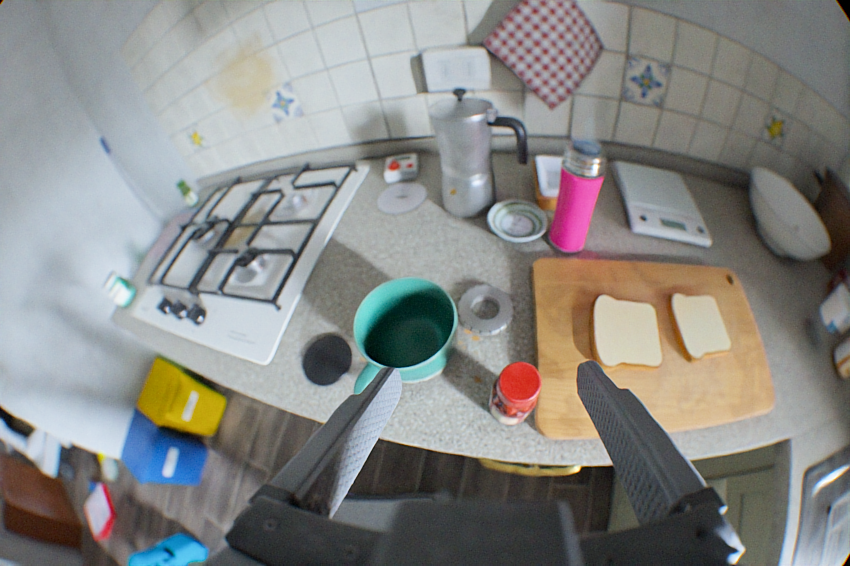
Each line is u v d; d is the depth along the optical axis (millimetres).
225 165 775
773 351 217
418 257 448
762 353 213
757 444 166
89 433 657
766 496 146
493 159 578
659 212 390
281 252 453
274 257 513
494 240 441
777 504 107
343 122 609
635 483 73
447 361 294
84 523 734
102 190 757
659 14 240
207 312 467
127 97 534
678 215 378
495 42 368
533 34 329
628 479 79
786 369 192
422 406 315
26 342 408
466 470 983
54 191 510
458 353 345
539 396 279
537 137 539
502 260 415
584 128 492
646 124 429
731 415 194
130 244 957
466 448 279
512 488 906
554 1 274
